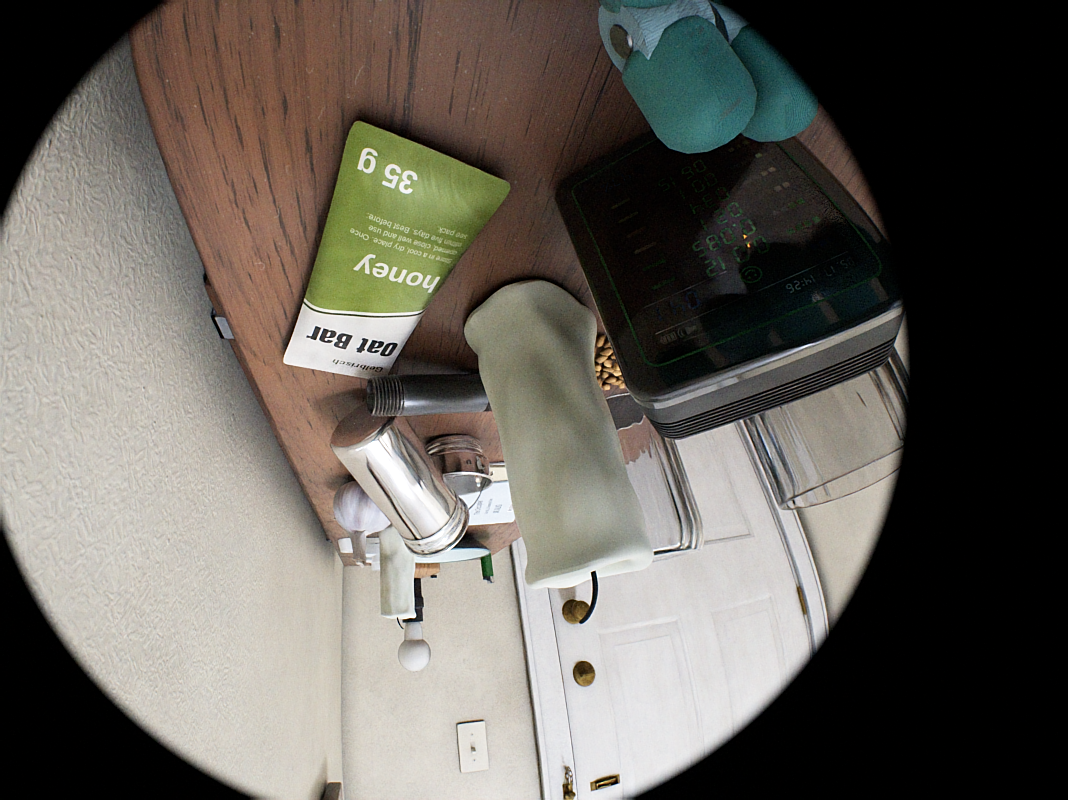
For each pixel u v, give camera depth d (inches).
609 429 5.52
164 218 6.04
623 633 41.76
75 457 4.12
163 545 6.10
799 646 41.60
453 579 42.63
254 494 11.32
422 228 5.20
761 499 52.88
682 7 2.02
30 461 3.39
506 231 5.81
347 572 41.51
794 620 43.60
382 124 4.40
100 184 4.35
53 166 3.44
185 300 6.97
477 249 6.06
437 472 9.75
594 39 3.74
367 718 34.43
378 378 7.74
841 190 2.92
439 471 9.95
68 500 3.95
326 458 12.61
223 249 5.66
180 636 6.38
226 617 8.68
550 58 3.90
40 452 3.55
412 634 27.64
